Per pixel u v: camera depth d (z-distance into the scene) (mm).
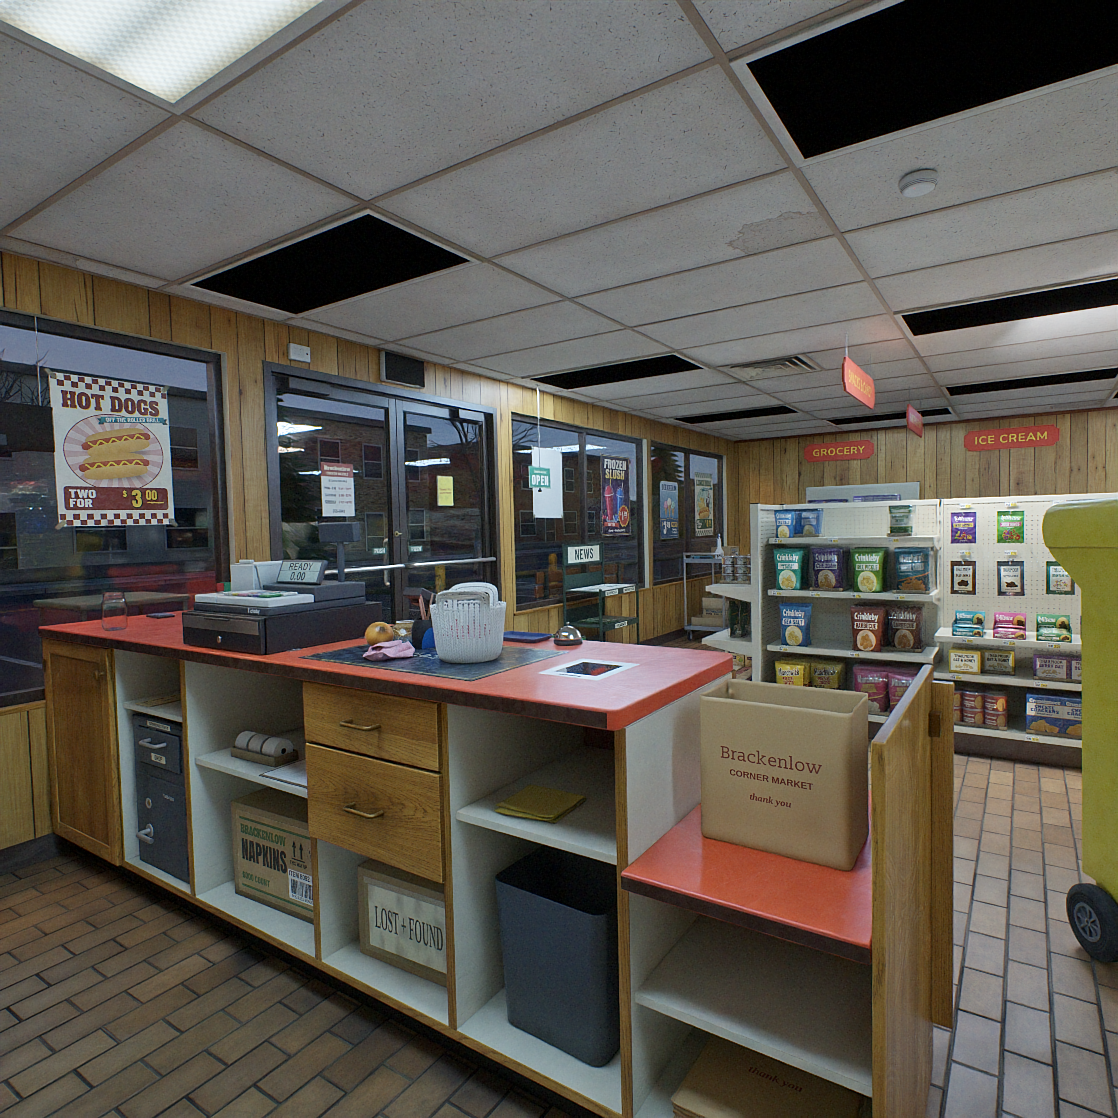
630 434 6741
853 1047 1184
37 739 2701
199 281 2948
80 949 2127
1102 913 1920
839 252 2813
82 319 2822
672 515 7718
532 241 2634
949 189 2298
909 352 4523
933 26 1522
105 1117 1509
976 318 3759
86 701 2512
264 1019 1802
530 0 1431
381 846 1661
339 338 3870
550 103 1780
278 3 1413
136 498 3062
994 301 3471
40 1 1394
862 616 4020
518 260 2818
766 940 1493
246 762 2127
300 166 2057
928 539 3827
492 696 1429
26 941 2176
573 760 1898
